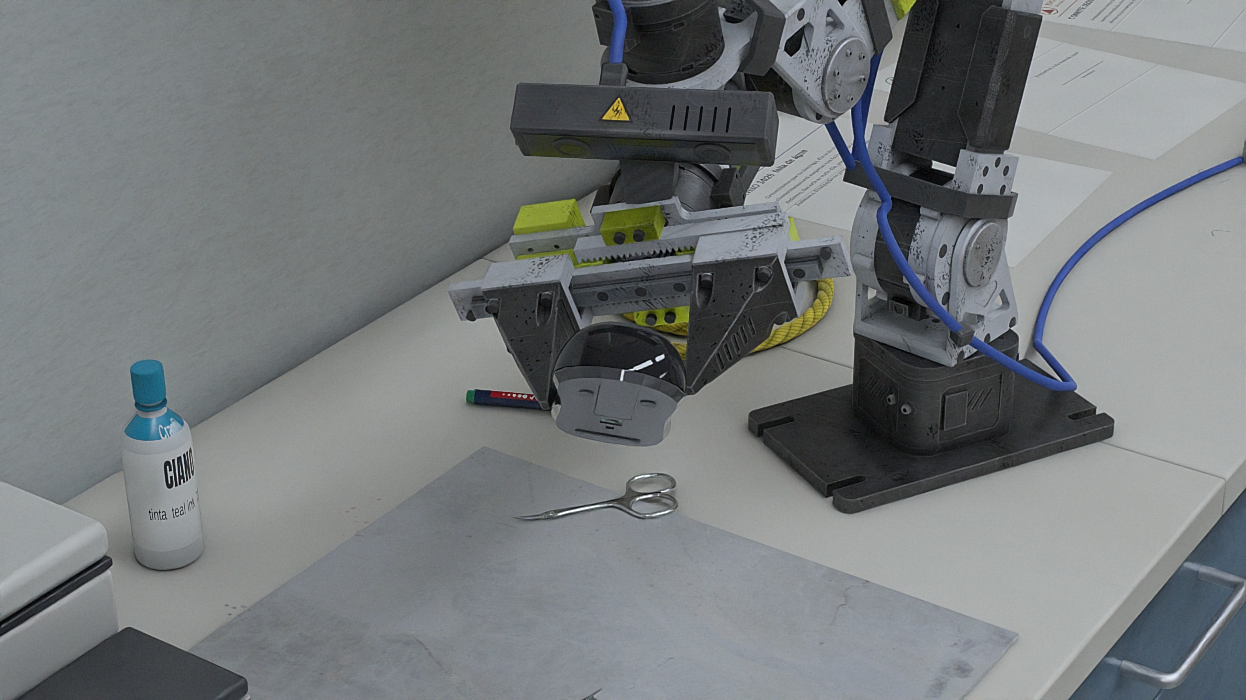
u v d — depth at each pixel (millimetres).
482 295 1113
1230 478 1425
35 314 1377
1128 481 1417
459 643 1263
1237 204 1791
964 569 1330
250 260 1530
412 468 1441
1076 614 1287
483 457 1446
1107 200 1801
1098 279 1674
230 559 1349
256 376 1568
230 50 1460
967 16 1344
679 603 1296
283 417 1503
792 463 1433
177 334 1488
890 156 1383
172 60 1418
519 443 1468
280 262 1557
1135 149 1890
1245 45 2110
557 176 1819
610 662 1245
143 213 1432
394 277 1671
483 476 1425
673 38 1100
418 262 1691
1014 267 1694
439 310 1642
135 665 949
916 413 1412
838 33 1184
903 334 1412
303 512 1396
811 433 1454
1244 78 2037
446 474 1428
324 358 1577
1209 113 1958
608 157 1071
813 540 1360
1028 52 1349
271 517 1391
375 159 1616
